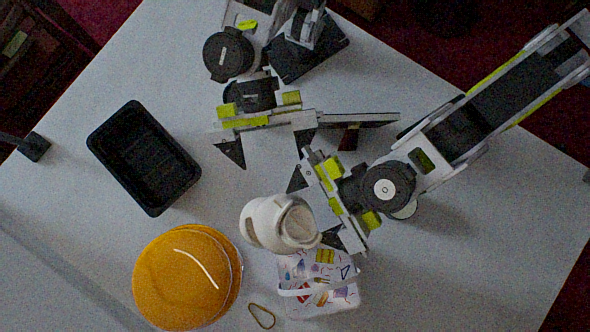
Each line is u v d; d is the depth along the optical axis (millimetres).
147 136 966
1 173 953
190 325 636
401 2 1918
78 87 994
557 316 1626
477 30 1883
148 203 882
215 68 518
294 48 944
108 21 1918
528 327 869
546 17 1891
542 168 938
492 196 927
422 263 899
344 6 1918
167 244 656
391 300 884
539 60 505
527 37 1872
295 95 622
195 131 968
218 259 655
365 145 955
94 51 1556
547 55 561
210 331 876
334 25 1008
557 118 1792
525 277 890
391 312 879
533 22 1887
